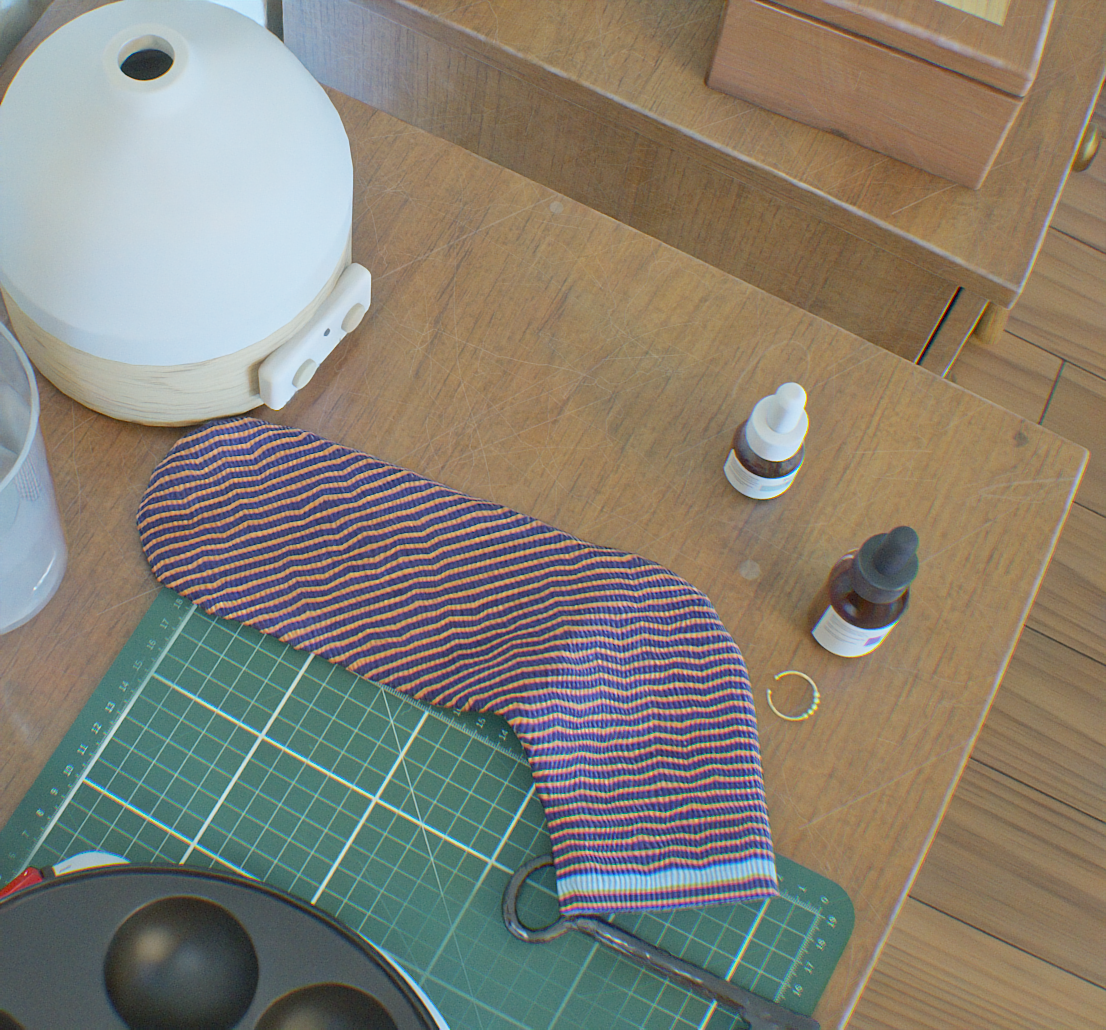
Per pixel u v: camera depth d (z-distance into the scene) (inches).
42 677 28.42
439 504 29.56
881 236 40.21
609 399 30.79
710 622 28.56
